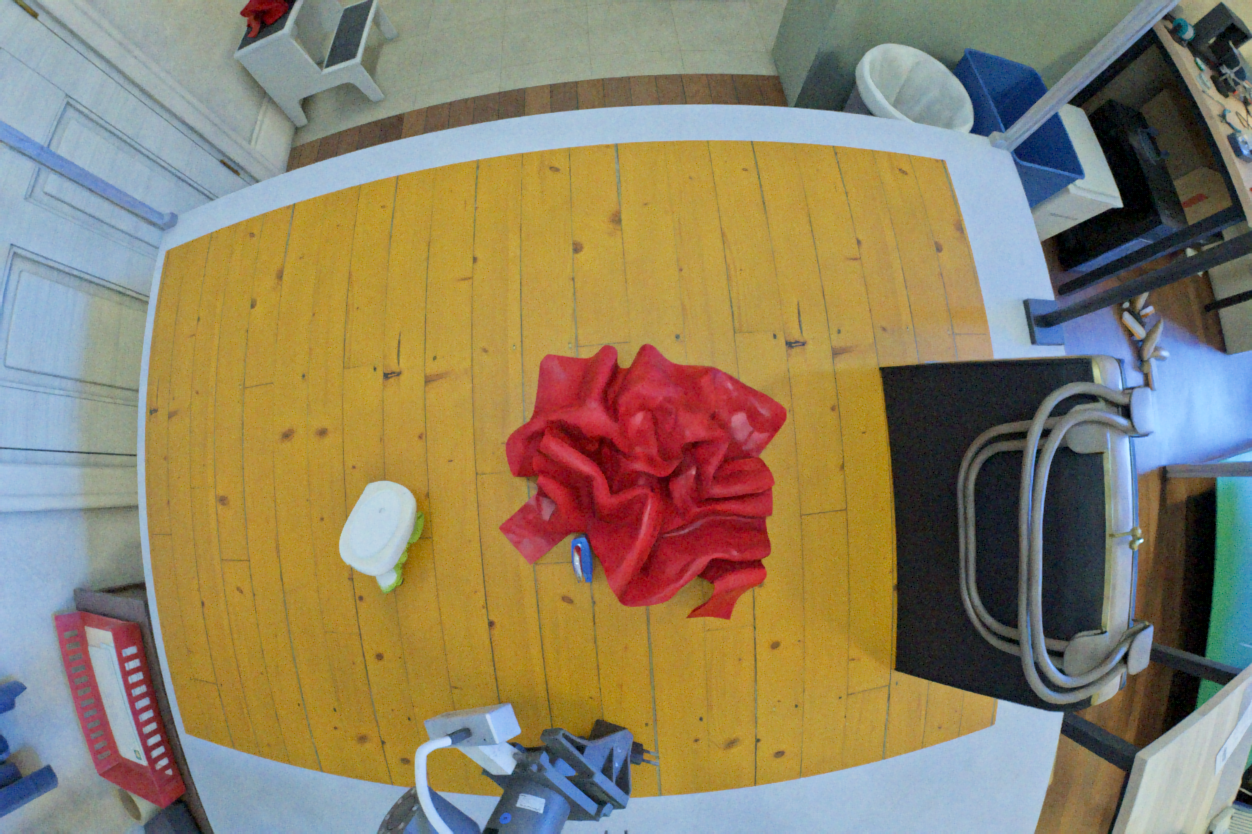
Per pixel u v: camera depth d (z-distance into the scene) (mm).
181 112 750
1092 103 966
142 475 458
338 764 433
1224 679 505
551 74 1264
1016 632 274
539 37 1277
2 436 397
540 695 441
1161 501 1167
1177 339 1207
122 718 491
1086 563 231
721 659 442
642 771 434
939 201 473
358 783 434
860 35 896
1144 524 1162
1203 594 1136
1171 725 1098
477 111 1257
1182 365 1200
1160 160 775
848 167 475
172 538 451
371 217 474
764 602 446
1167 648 713
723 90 1258
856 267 467
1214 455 1175
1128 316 1183
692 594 447
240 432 459
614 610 446
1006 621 293
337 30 1069
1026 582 225
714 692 440
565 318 464
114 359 685
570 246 469
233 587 447
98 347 637
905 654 422
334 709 438
